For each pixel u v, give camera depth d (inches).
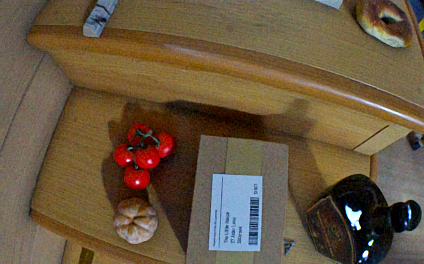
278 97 13.91
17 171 14.33
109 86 17.81
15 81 12.57
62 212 15.89
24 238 15.52
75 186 16.52
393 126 11.88
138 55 11.81
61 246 21.29
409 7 13.20
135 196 16.37
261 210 13.19
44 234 18.29
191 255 12.47
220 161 14.10
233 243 12.64
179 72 14.10
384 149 40.61
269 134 17.75
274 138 17.66
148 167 15.24
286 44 11.27
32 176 16.11
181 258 15.10
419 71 11.11
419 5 56.16
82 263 21.37
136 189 15.52
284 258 15.02
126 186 16.58
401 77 10.89
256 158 14.12
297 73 10.76
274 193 13.51
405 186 38.19
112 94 18.82
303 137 17.68
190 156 17.26
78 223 15.68
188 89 15.66
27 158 15.27
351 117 13.47
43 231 18.12
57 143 17.55
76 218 15.79
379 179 38.80
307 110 14.28
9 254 13.63
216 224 12.97
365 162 17.03
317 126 15.68
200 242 12.70
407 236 35.06
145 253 15.17
